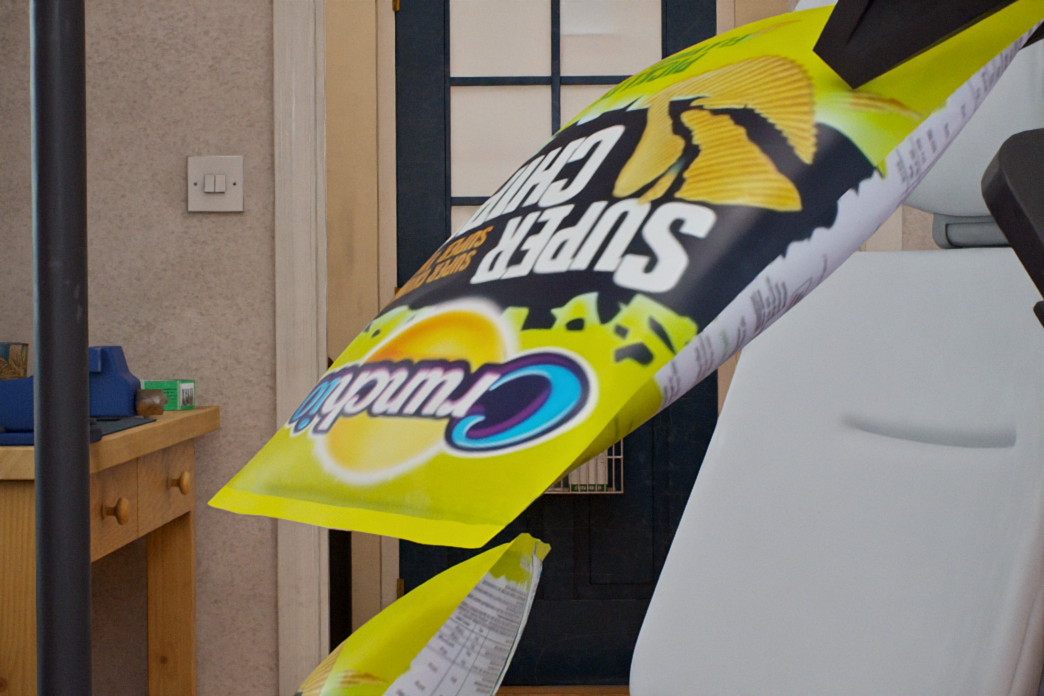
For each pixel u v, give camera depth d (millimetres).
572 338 434
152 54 4019
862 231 454
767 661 1865
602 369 427
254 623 4036
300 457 476
